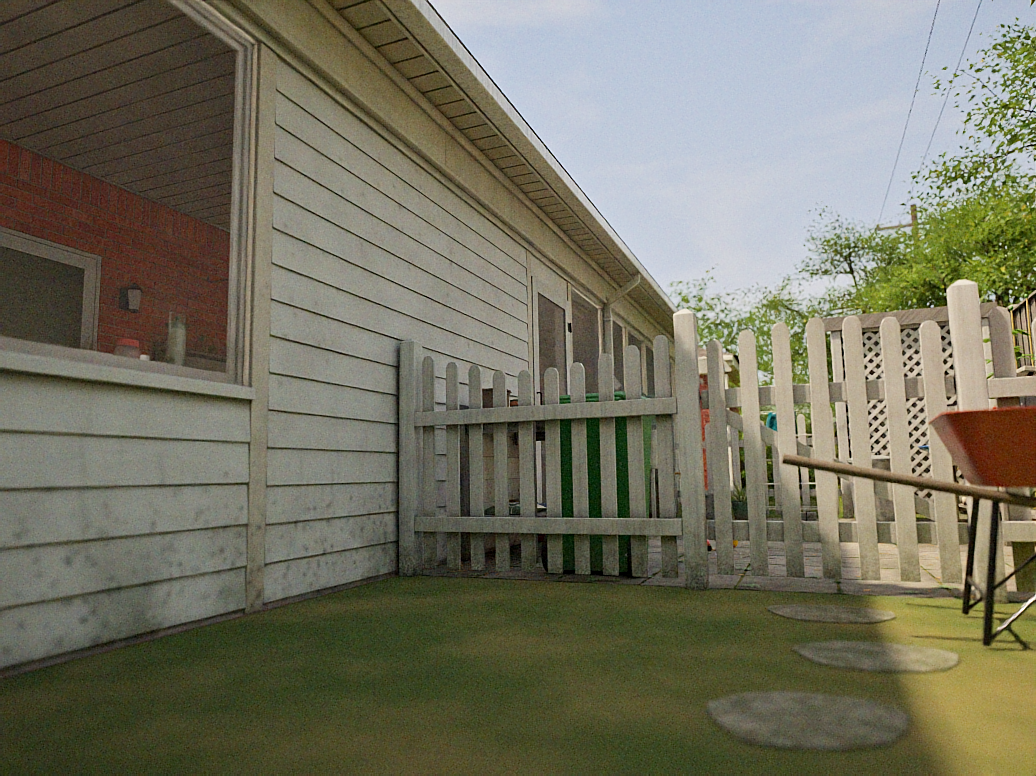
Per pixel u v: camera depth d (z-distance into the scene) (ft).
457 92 12.669
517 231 16.905
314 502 9.567
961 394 8.506
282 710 4.826
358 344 10.744
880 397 8.999
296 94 9.737
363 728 4.453
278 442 8.974
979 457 6.249
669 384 10.008
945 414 6.357
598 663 5.877
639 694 5.037
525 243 17.589
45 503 6.210
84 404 6.599
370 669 5.817
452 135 13.795
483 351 14.980
